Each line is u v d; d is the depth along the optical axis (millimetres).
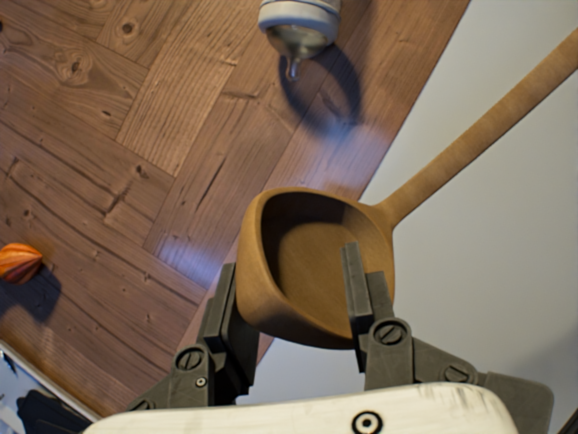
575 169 334
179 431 75
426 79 345
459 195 353
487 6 329
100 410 431
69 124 397
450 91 344
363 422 68
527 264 350
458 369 93
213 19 365
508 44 331
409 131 353
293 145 368
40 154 406
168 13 370
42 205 412
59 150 402
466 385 72
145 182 391
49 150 403
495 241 352
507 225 349
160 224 393
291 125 366
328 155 364
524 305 354
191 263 393
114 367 420
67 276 416
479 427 62
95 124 392
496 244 352
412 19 340
